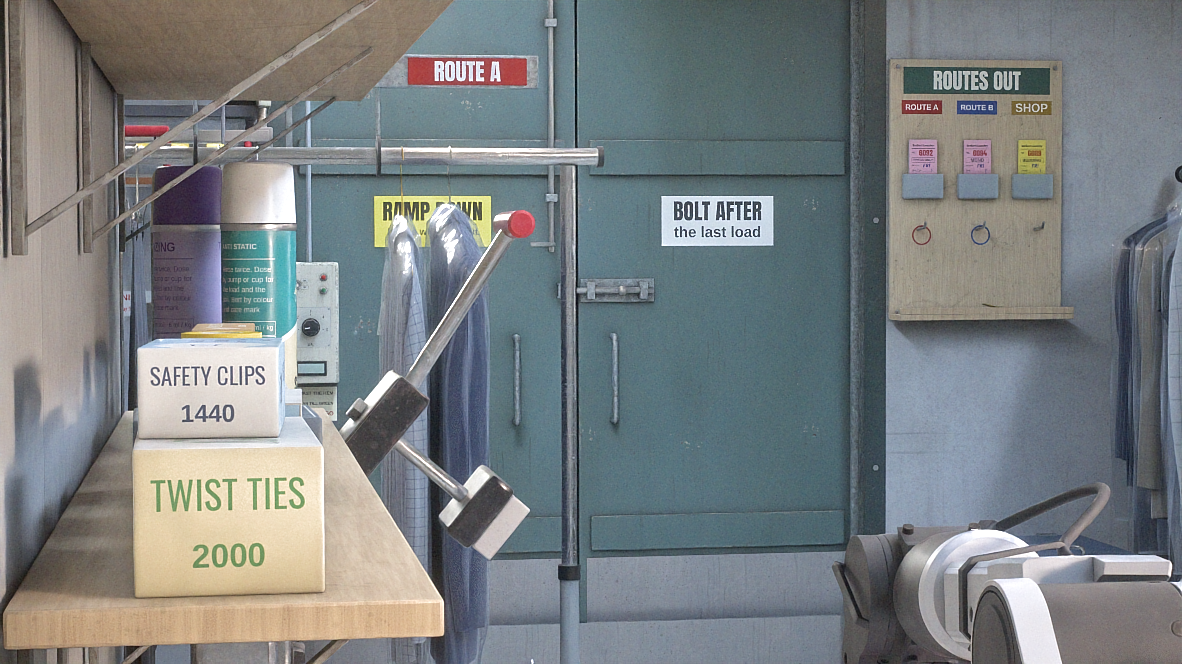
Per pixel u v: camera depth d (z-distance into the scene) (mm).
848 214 5977
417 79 3765
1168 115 6027
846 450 6001
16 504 1135
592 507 5897
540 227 5848
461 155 3772
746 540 5954
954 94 5912
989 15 5938
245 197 1922
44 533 1308
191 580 1055
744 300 5941
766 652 5918
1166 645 807
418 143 5777
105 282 2006
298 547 1063
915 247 5911
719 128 5913
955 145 5918
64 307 1489
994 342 5974
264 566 1061
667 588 5936
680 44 5888
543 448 5871
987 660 831
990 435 5982
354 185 5767
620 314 5890
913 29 5906
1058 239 5972
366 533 1288
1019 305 5962
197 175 1998
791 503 5982
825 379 5984
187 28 1528
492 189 5824
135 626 1027
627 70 5868
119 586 1090
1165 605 816
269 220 1924
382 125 5773
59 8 1402
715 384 5937
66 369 1502
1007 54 5950
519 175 5834
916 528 1071
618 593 5915
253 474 1058
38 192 1289
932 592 984
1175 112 6030
